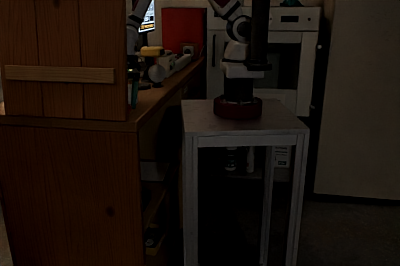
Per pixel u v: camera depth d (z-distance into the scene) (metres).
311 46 2.187
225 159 2.641
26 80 1.144
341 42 2.179
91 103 1.141
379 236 2.176
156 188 1.641
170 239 1.963
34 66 1.129
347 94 2.269
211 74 2.342
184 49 2.397
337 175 2.448
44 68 1.124
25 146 1.257
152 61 1.697
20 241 1.400
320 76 2.471
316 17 2.131
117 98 1.123
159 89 1.583
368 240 2.139
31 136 1.240
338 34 2.168
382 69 2.189
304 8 2.126
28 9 1.107
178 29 2.501
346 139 2.360
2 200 1.352
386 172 2.386
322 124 2.355
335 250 2.052
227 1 1.150
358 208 2.472
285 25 2.173
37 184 1.300
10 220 1.375
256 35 1.107
